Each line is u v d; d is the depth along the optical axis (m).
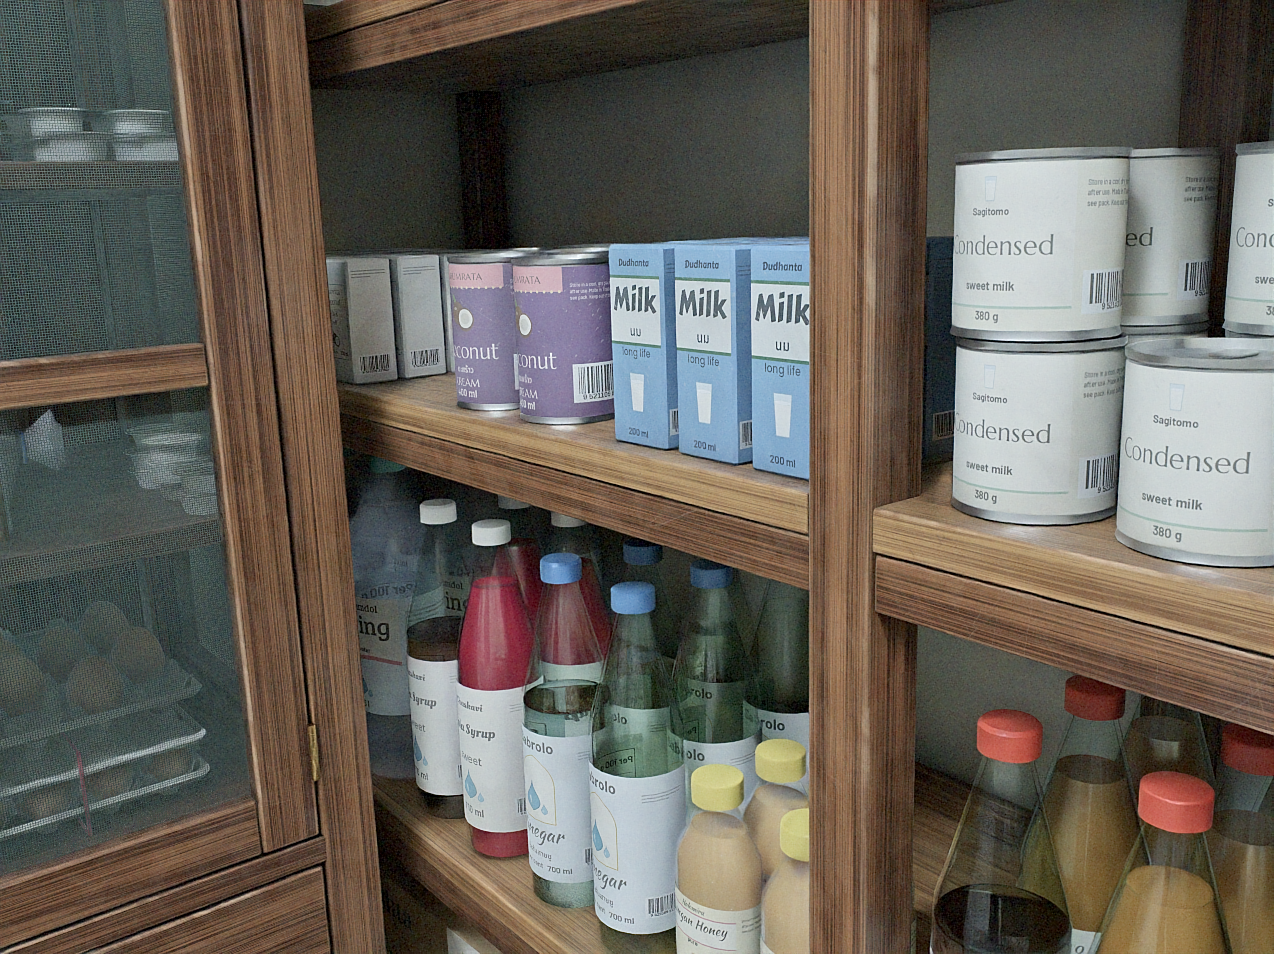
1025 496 0.524
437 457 0.898
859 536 0.569
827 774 0.614
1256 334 0.509
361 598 1.095
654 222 1.243
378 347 1.032
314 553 0.880
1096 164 0.494
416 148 1.416
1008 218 0.504
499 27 0.743
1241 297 0.515
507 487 0.825
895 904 0.625
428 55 0.825
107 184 0.781
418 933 1.189
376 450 0.978
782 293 0.612
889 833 0.612
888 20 0.519
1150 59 0.809
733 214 1.149
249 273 0.818
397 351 1.058
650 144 1.228
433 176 1.435
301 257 0.839
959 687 1.026
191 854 0.858
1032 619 0.505
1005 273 0.509
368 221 1.393
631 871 0.825
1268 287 0.501
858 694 0.587
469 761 0.973
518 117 1.406
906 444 0.572
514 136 1.418
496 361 0.864
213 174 0.793
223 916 0.880
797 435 0.620
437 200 1.444
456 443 0.875
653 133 1.221
